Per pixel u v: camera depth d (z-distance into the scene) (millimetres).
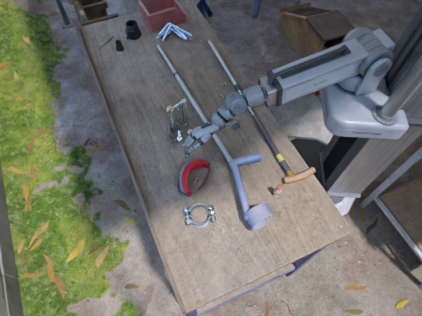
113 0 3114
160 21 1640
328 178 1805
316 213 1181
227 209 1185
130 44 1627
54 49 2762
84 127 2351
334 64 1083
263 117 1402
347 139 1582
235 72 1537
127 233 1956
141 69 1540
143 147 1317
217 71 1539
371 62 1082
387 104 1106
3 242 1802
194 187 1229
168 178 1247
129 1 3109
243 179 1248
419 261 1891
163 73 1528
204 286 1049
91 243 1923
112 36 1645
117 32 1672
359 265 1876
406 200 1894
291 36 2790
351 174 1622
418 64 949
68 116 2400
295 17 2631
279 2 3127
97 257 1876
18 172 2151
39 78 2590
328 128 1221
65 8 3044
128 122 1380
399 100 1061
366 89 1175
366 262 1885
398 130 1155
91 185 2115
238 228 1149
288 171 1238
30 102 2457
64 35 2853
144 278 1825
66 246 1912
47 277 1822
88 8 1953
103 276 1828
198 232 1140
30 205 2030
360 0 3157
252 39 2854
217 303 1563
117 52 1596
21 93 2508
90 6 1949
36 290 1779
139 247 1914
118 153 2242
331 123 1193
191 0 1815
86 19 1893
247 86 1492
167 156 1297
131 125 1372
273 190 1226
